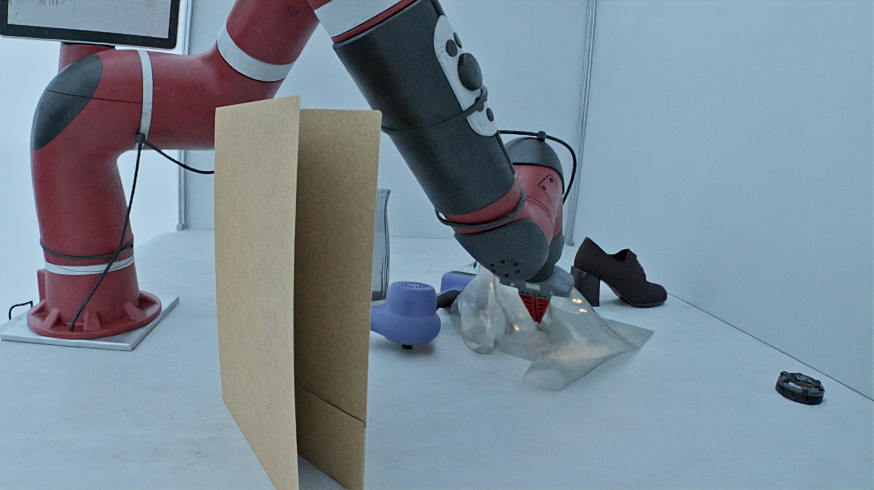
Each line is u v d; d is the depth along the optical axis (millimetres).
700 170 980
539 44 1445
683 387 608
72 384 474
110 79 501
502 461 441
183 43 1246
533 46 1443
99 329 581
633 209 1236
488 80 1443
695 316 917
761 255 805
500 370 637
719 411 544
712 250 938
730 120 886
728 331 837
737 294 862
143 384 504
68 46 536
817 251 682
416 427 489
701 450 462
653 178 1151
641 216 1199
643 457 452
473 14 1391
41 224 557
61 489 318
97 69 494
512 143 577
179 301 779
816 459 432
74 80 483
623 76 1286
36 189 534
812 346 679
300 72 1343
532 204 503
